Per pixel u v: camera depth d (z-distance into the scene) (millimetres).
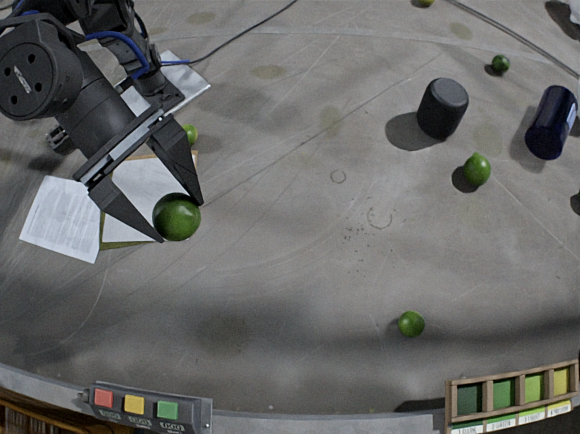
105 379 592
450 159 767
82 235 709
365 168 759
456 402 481
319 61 887
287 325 637
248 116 819
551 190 734
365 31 936
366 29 940
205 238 704
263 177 755
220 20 970
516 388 491
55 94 218
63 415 834
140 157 780
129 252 695
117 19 477
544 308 627
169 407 455
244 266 681
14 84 203
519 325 617
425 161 765
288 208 726
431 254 683
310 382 595
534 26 992
